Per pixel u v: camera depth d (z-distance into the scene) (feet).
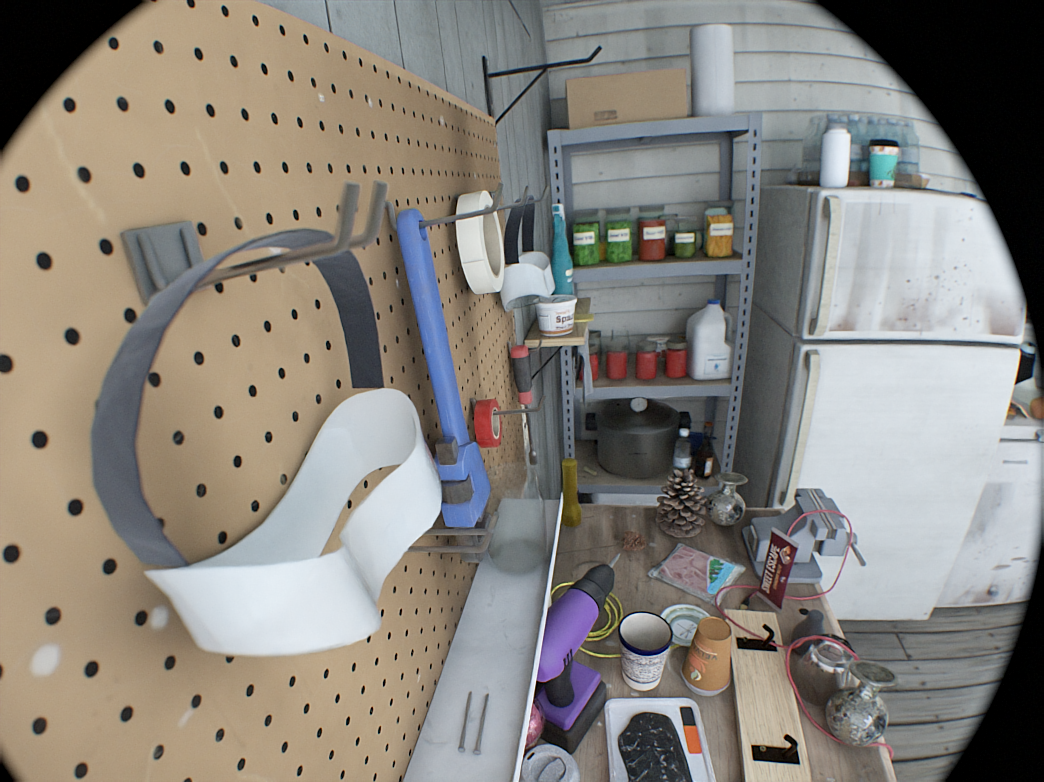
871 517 4.780
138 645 0.561
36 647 0.437
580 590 2.157
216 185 0.673
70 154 0.452
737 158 5.393
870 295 3.826
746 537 3.371
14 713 0.401
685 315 6.439
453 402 1.423
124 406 0.404
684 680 2.513
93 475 0.428
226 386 0.715
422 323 1.306
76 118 0.449
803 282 4.058
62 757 0.446
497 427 2.070
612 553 3.482
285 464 0.854
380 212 0.545
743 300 4.959
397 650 1.312
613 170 5.786
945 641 5.290
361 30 1.204
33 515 0.443
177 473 0.629
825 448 4.564
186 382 0.641
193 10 0.578
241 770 0.723
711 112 4.476
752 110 5.094
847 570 5.145
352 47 1.020
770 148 5.256
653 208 4.924
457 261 1.810
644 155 5.634
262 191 0.773
